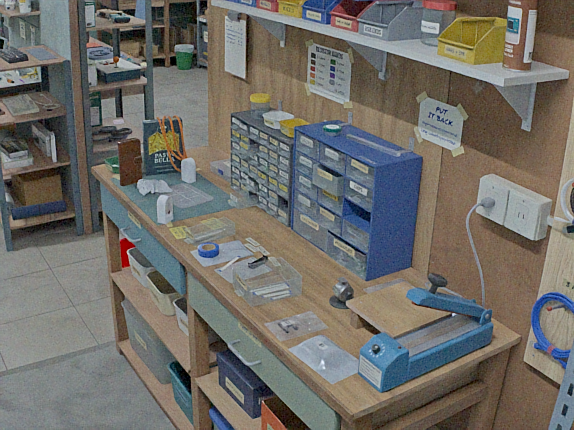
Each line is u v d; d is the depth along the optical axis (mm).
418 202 1796
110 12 3702
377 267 1791
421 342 1433
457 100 1605
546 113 1393
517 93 1387
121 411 2465
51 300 3145
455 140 1635
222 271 1816
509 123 1485
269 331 1569
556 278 1420
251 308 1656
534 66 1331
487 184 1519
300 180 1962
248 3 1960
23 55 3376
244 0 1976
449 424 1852
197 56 7614
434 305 1387
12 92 3851
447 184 1692
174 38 7717
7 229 3521
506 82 1220
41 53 3561
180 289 1980
